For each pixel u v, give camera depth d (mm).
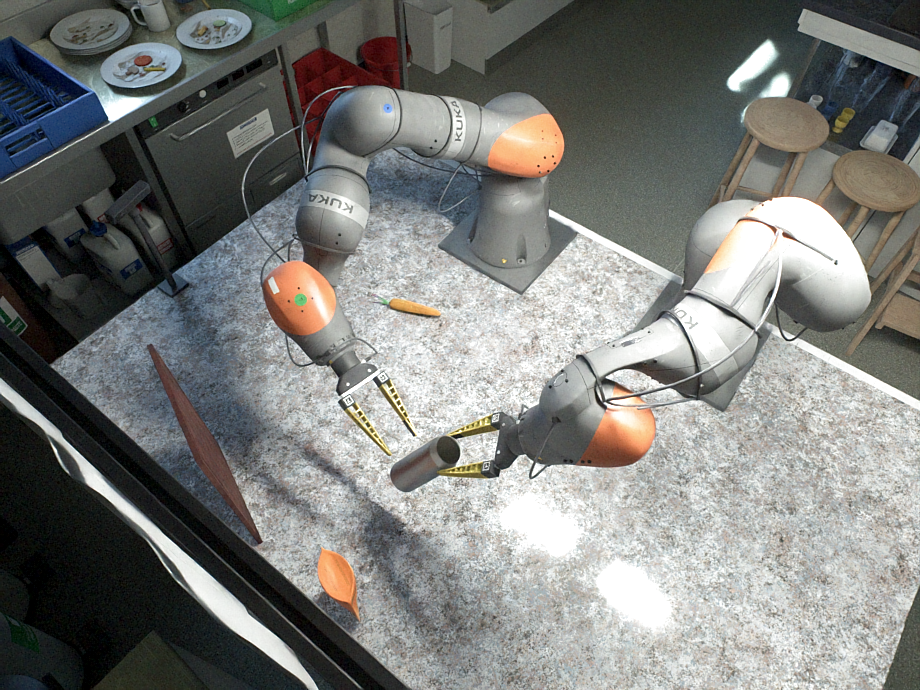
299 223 1276
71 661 1865
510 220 1709
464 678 1235
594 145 3406
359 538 1388
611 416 936
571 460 989
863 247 2840
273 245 1875
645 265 1851
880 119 2759
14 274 2618
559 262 1850
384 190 2014
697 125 3515
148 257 2549
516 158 1487
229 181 2596
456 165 2089
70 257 2617
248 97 2400
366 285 1793
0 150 1846
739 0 4295
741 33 4058
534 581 1341
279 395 1589
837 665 1254
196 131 2294
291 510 1422
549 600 1319
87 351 1656
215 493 1442
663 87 3713
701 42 3992
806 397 1602
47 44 2297
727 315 929
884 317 2453
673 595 1327
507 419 1132
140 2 2299
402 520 1412
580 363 968
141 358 1646
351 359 1265
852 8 2310
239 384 1605
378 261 1844
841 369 1654
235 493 1319
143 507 634
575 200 3163
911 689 1948
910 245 2532
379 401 1582
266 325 1710
